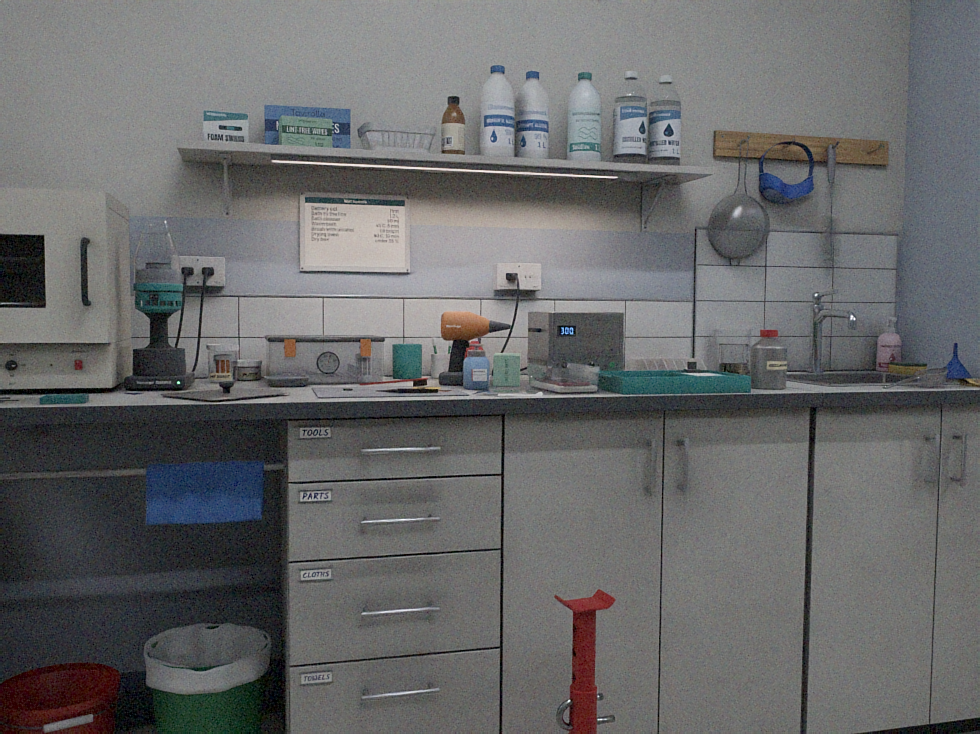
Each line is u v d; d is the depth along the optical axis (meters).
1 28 2.064
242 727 1.917
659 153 2.367
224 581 2.269
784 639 2.011
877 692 2.083
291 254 2.260
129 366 2.071
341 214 2.278
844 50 2.619
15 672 2.159
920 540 2.086
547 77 2.398
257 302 2.238
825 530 2.020
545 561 1.855
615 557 1.894
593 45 2.425
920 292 2.637
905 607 2.088
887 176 2.682
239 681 1.884
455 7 2.325
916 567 2.088
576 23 2.409
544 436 1.837
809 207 2.622
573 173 2.253
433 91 2.324
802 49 2.584
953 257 2.511
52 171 2.110
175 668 1.852
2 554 2.135
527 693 1.863
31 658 2.166
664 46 2.477
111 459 2.183
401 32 2.294
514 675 1.853
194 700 1.860
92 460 2.172
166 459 2.215
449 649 1.814
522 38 2.374
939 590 2.109
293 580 1.727
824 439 2.004
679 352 2.537
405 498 1.772
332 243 2.276
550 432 1.840
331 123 2.099
